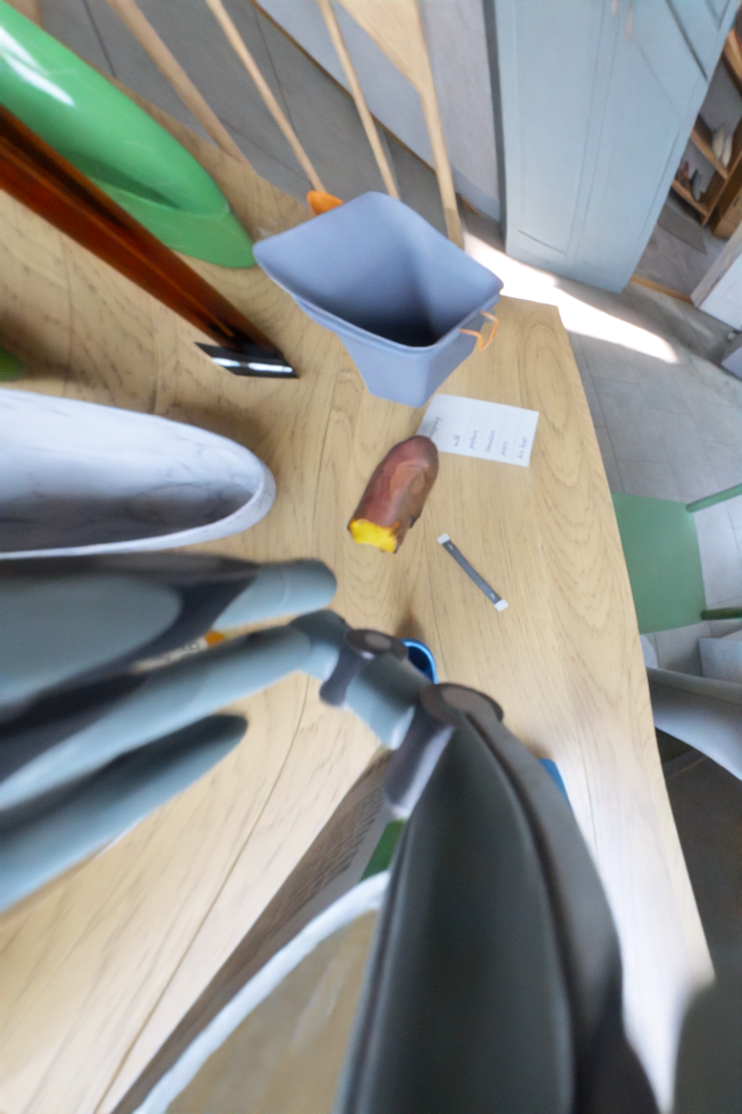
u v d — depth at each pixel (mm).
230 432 280
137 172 335
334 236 250
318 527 283
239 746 221
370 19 469
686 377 1872
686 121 1444
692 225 3100
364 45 1465
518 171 1439
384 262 281
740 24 2604
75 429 226
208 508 252
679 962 289
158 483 247
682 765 995
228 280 334
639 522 787
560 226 1590
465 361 418
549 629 345
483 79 1498
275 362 295
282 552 262
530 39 1283
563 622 353
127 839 208
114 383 271
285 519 272
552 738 300
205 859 212
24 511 222
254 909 214
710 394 1908
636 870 290
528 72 1312
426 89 488
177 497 249
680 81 1386
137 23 490
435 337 403
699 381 1917
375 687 51
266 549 258
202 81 1255
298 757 227
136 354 283
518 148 1404
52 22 1135
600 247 1698
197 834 212
